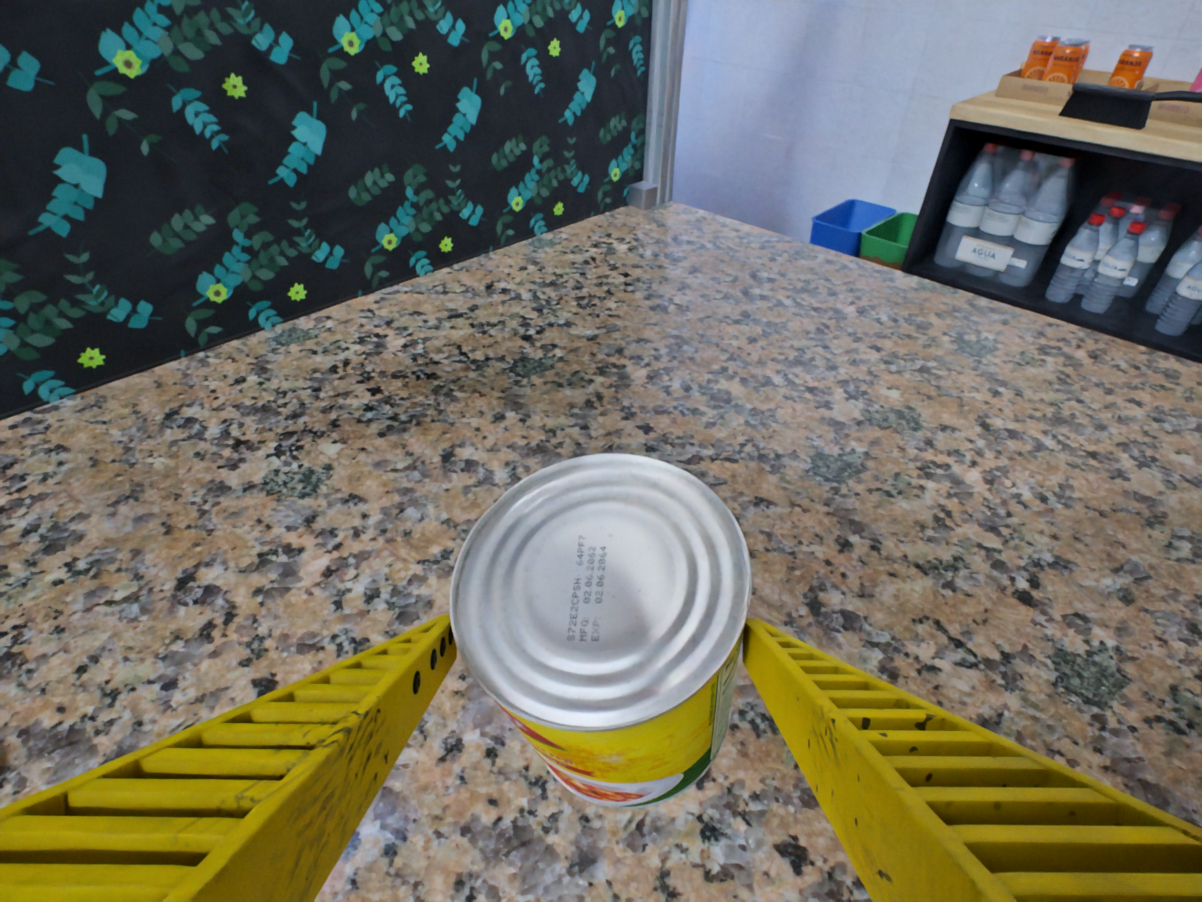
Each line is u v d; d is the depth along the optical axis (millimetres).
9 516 538
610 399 693
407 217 863
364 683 122
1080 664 454
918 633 471
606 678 148
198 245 696
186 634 455
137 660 438
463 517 551
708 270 961
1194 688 442
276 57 671
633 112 1082
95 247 631
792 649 142
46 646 444
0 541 517
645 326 821
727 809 374
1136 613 490
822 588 501
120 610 469
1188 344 1510
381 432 639
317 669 436
